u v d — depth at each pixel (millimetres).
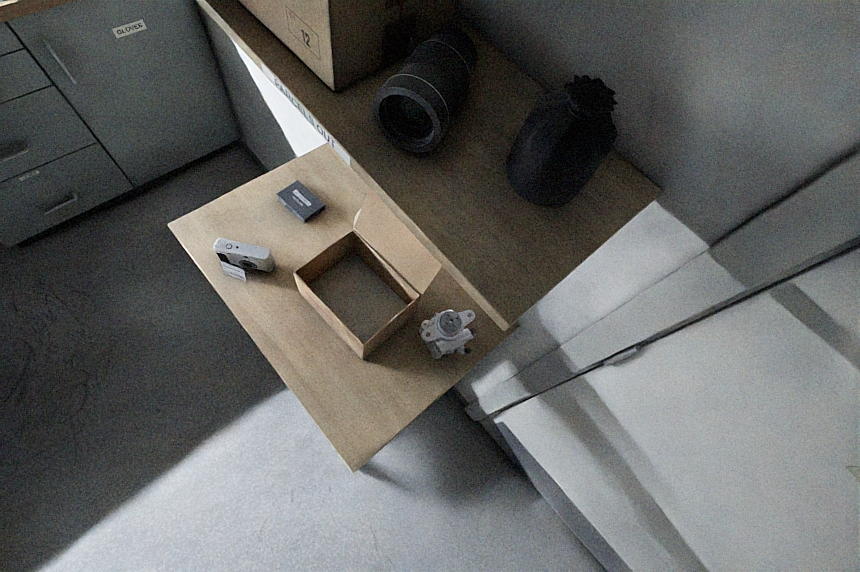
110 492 1378
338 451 793
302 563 1371
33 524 1316
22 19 1110
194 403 1522
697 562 955
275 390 1579
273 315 882
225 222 955
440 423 1612
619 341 704
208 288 1704
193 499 1402
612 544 1293
